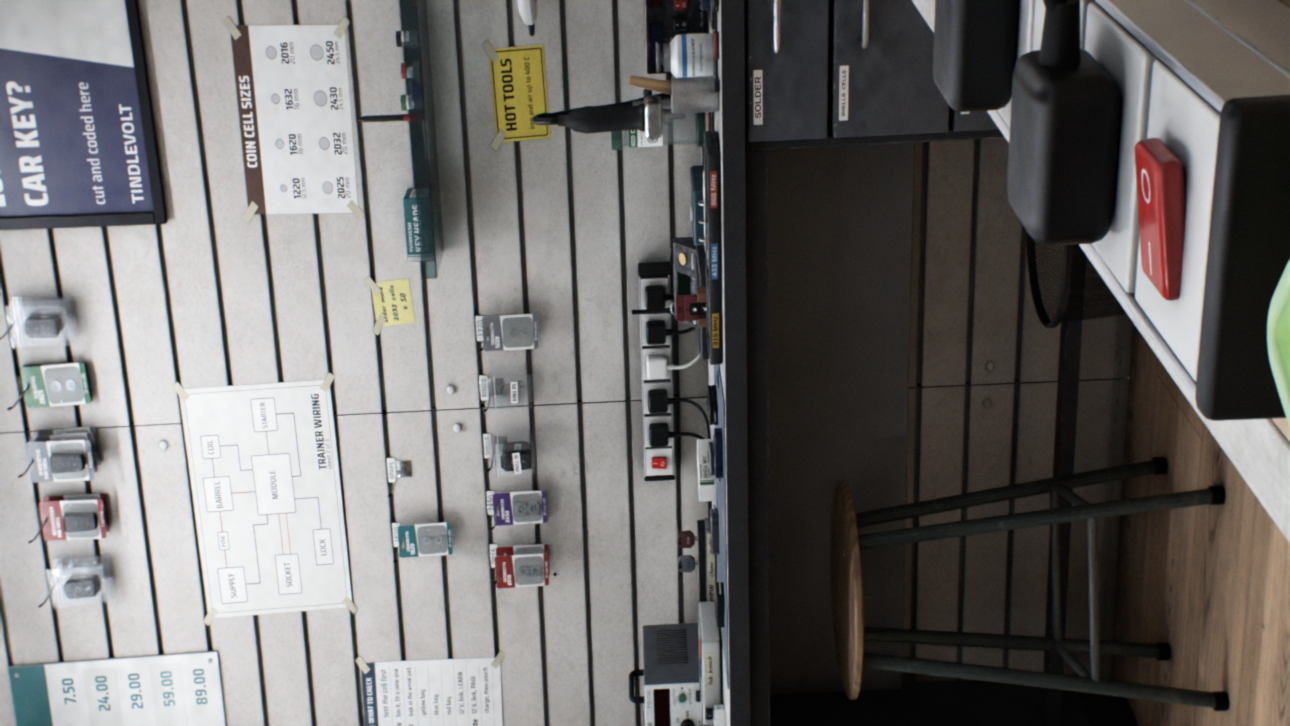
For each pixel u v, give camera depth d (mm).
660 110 2707
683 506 3338
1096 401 3290
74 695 3424
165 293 3169
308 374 3226
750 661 2810
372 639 3413
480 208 3129
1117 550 3394
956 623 3439
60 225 3106
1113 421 3304
